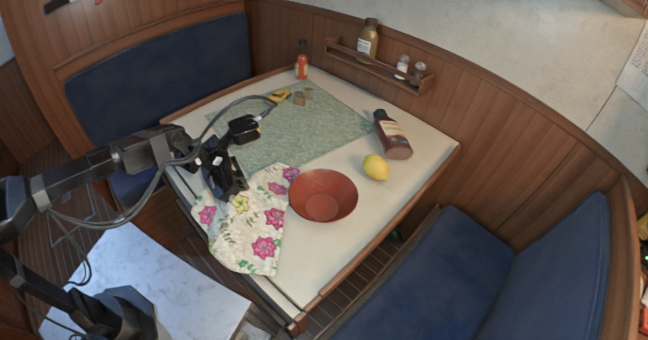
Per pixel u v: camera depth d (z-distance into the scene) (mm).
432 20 647
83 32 653
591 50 372
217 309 491
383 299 713
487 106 686
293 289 479
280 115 830
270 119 813
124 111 981
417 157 758
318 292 461
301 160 704
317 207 609
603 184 497
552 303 420
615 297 260
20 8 343
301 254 532
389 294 725
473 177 860
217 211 556
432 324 664
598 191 489
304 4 917
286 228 570
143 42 881
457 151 770
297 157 710
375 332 647
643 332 236
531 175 684
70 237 230
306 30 1003
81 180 236
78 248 244
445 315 684
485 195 858
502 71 593
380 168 645
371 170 652
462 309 693
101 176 260
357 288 1186
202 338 441
